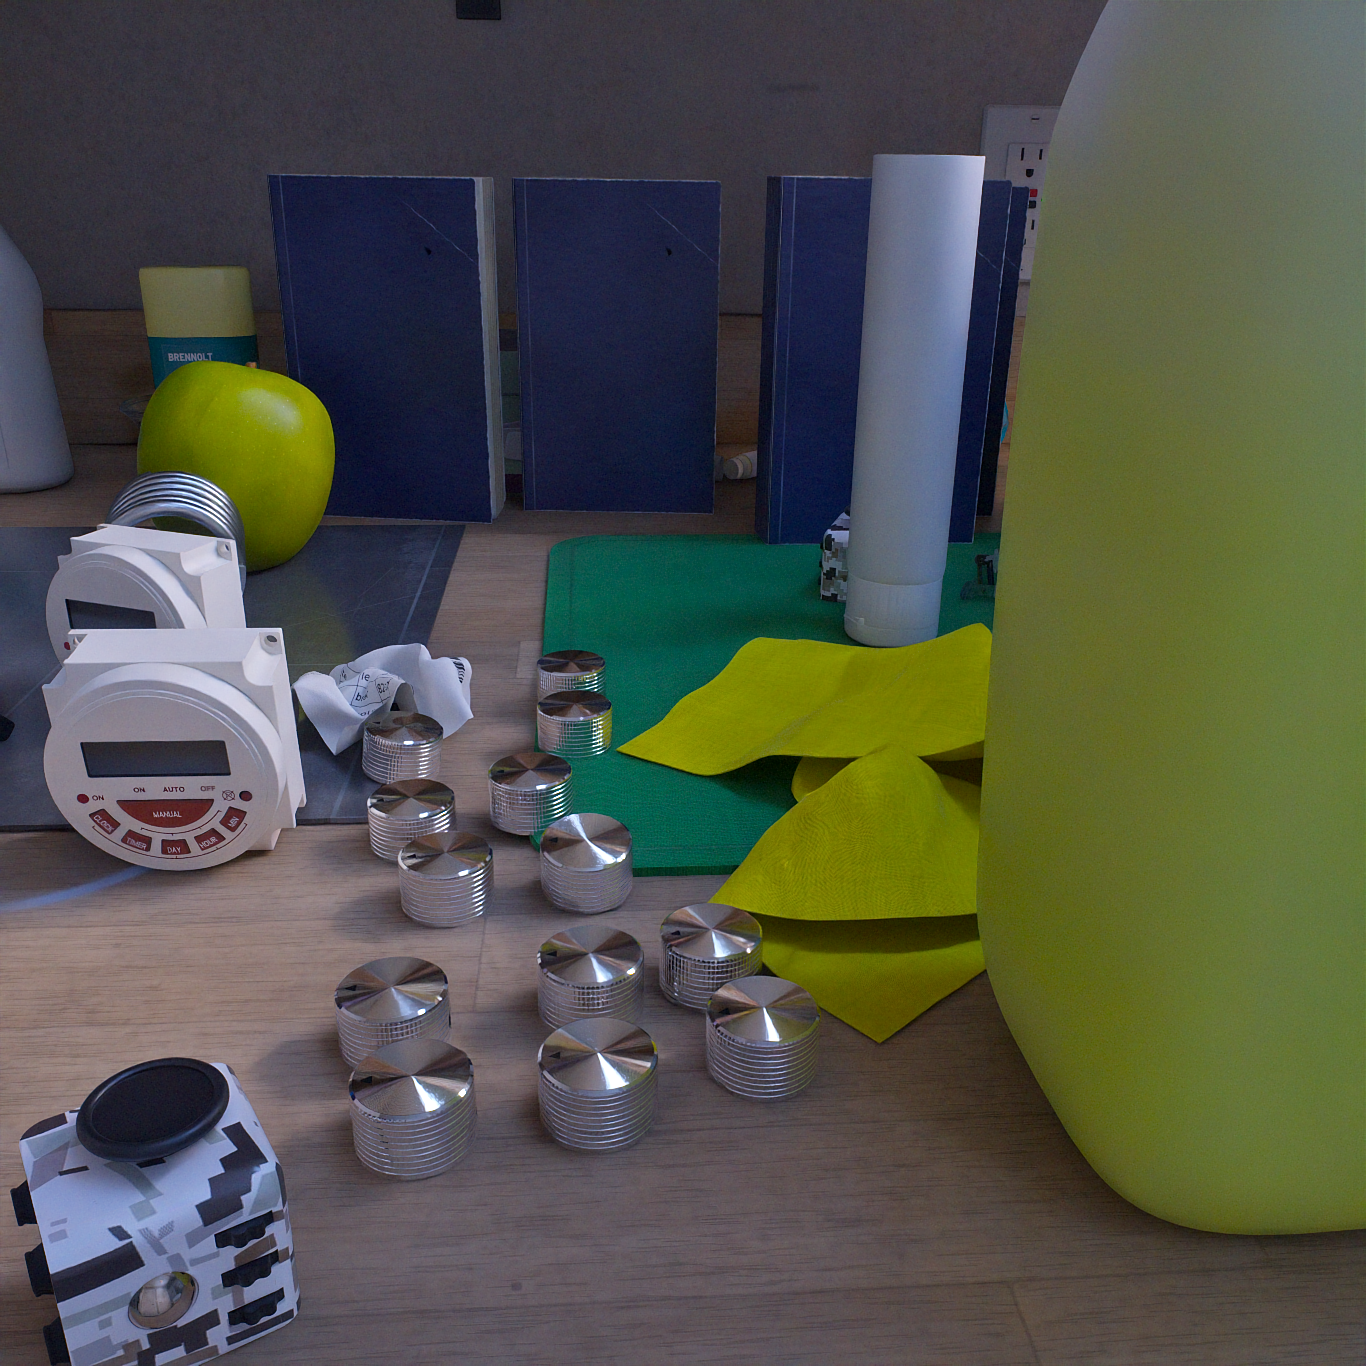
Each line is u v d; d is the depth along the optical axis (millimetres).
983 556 616
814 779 384
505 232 860
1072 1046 231
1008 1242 235
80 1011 295
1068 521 216
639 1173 250
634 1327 217
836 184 592
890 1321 219
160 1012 295
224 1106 209
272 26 803
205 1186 201
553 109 833
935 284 457
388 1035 270
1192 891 198
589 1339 214
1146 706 196
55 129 815
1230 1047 205
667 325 686
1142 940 207
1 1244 231
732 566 622
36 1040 285
